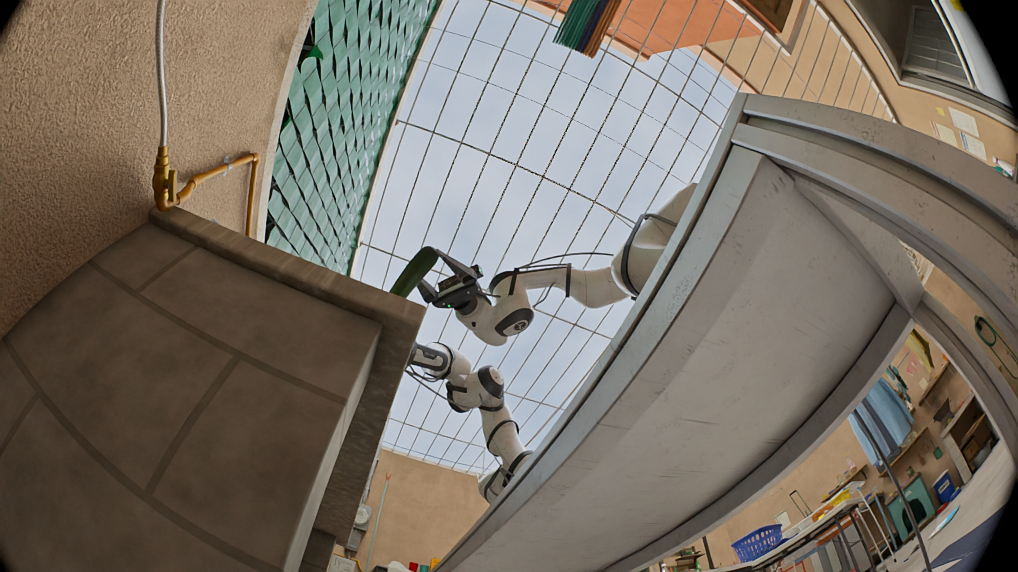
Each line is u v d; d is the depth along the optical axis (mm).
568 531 487
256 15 410
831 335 260
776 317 251
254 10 395
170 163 407
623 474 382
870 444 1422
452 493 3322
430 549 2714
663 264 240
